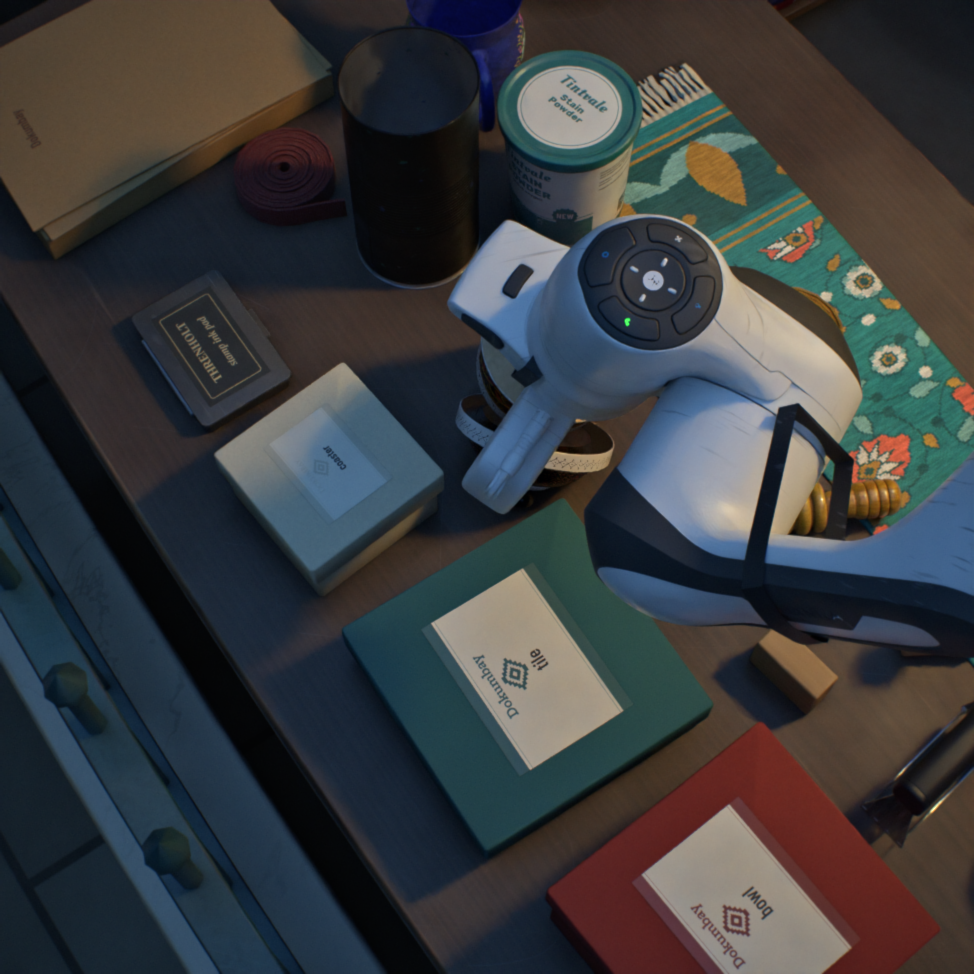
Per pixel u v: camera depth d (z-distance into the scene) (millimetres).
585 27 1364
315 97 1311
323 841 1840
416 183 1116
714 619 797
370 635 1062
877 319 1233
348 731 1088
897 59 2367
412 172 1103
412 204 1139
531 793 1016
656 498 789
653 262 764
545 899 971
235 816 1381
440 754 1027
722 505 782
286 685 1102
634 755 1028
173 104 1278
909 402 1202
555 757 1027
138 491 1165
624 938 937
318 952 1329
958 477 668
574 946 1017
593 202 1203
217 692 1918
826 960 930
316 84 1298
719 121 1316
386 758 1080
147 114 1274
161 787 844
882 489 1132
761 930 938
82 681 793
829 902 946
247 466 1104
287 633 1118
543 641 1061
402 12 1370
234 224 1269
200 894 819
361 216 1186
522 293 900
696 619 803
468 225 1203
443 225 1174
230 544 1147
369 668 1052
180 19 1319
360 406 1125
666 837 964
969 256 1265
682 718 1039
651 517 784
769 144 1311
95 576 1478
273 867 1361
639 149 1303
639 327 757
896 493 1132
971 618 659
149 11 1324
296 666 1108
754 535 748
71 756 1401
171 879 822
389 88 1163
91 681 870
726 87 1337
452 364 1214
